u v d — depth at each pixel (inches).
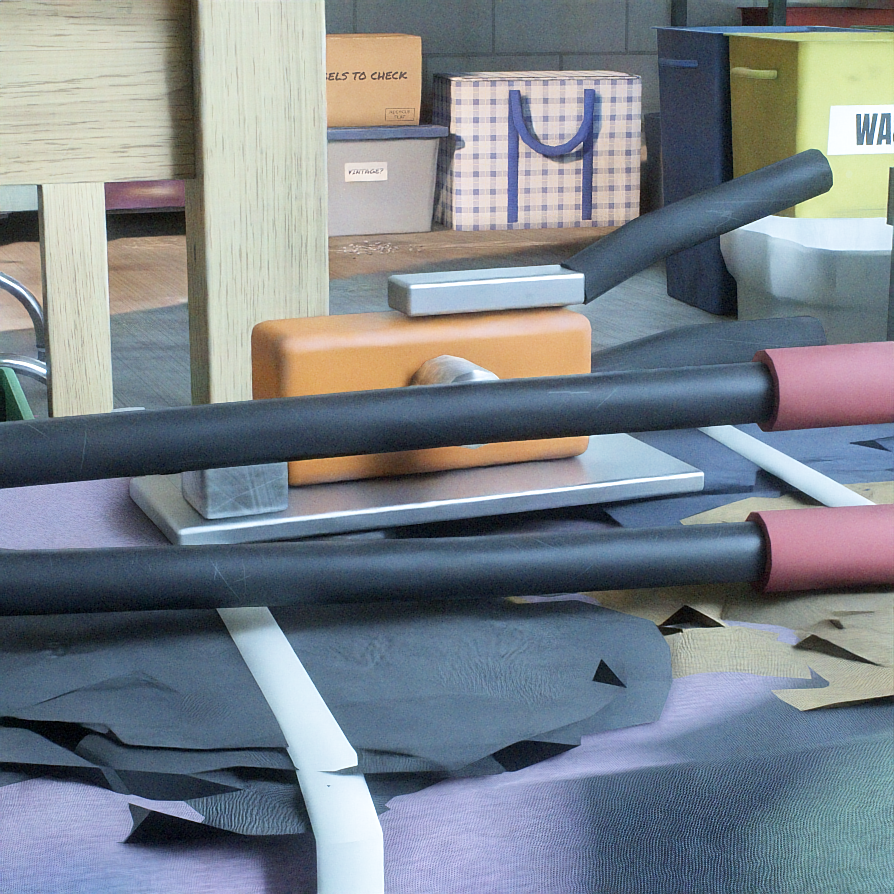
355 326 26.21
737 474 28.26
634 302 167.44
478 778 18.66
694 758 19.17
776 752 19.31
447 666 20.56
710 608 22.63
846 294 82.46
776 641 21.93
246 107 34.70
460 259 191.09
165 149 35.26
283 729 18.85
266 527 24.65
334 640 21.36
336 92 202.83
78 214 72.02
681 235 27.84
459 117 207.84
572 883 18.53
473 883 18.25
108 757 18.49
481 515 25.83
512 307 26.99
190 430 20.29
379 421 20.72
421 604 22.55
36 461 19.94
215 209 35.00
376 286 175.43
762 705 20.44
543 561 21.59
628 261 27.60
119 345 148.85
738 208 28.09
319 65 34.89
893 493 27.27
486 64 236.98
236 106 34.65
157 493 25.85
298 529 24.83
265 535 24.68
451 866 18.16
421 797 18.28
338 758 18.25
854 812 19.28
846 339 83.19
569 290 27.25
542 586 21.68
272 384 25.87
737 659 21.46
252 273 35.48
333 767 18.15
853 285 82.27
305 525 24.86
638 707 20.06
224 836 17.40
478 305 26.76
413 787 18.33
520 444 27.13
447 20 234.27
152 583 20.57
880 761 19.49
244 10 34.27
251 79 34.61
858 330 83.09
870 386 21.83
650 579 21.97
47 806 17.88
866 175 144.63
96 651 20.98
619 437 28.88
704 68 157.15
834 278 82.08
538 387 21.20
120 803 18.01
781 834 19.08
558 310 27.41
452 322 26.52
